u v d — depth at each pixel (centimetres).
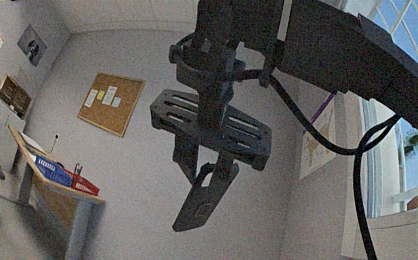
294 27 7.8
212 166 25.8
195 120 18.9
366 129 49.1
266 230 121.8
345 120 67.7
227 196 134.1
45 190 124.9
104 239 124.4
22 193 114.1
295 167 133.2
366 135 8.9
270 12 9.8
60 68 219.9
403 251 18.1
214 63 12.9
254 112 158.6
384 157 49.9
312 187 92.3
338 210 58.9
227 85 17.0
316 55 7.9
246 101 163.4
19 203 107.3
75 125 171.4
